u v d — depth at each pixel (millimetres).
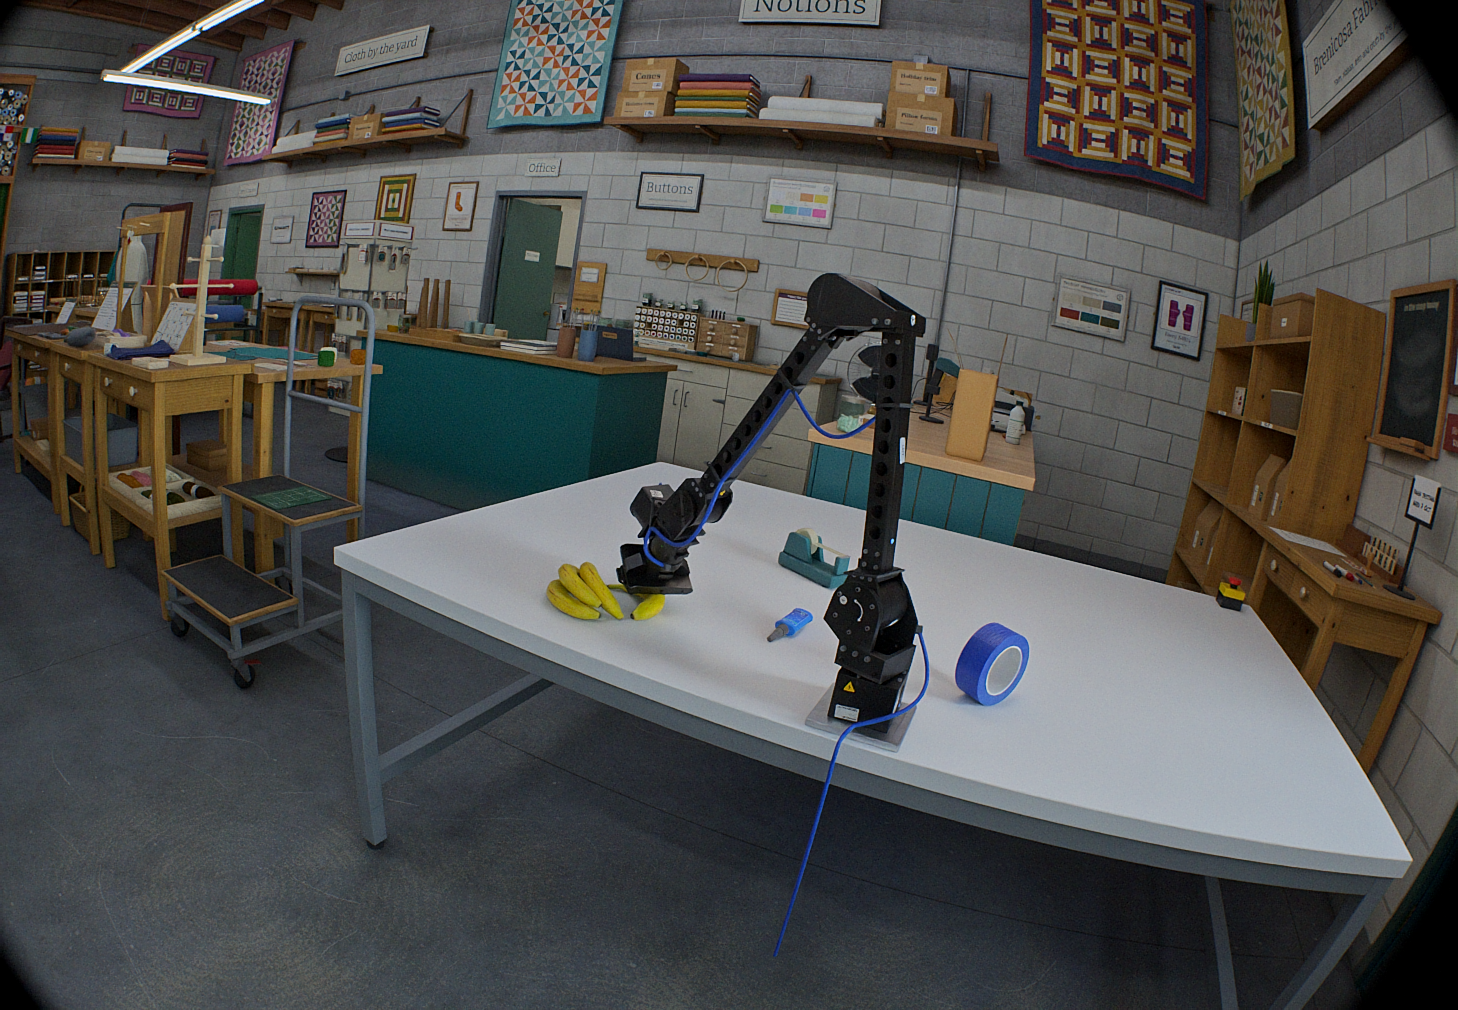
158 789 1402
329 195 7167
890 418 922
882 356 923
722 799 1923
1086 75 4083
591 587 1213
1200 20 3583
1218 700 1116
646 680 1043
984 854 1748
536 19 5693
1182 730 1003
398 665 2328
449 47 6258
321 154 7040
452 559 1358
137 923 987
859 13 4662
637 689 1052
